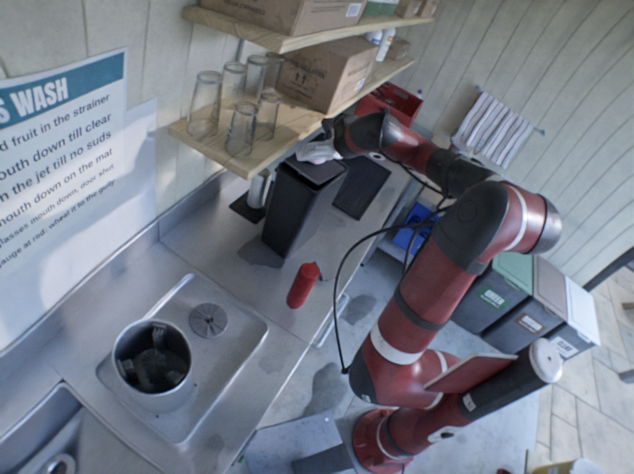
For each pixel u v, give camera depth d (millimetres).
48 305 730
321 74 1012
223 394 861
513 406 2091
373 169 1738
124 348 727
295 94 1095
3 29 369
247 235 1237
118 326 881
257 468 1468
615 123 1621
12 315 620
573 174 1926
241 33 598
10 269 558
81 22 444
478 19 1700
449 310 522
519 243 471
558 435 2010
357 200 1523
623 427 2222
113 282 960
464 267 471
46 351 751
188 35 697
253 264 1164
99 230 808
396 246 2401
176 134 842
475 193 464
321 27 675
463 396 607
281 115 1016
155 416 754
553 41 1560
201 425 787
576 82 1615
